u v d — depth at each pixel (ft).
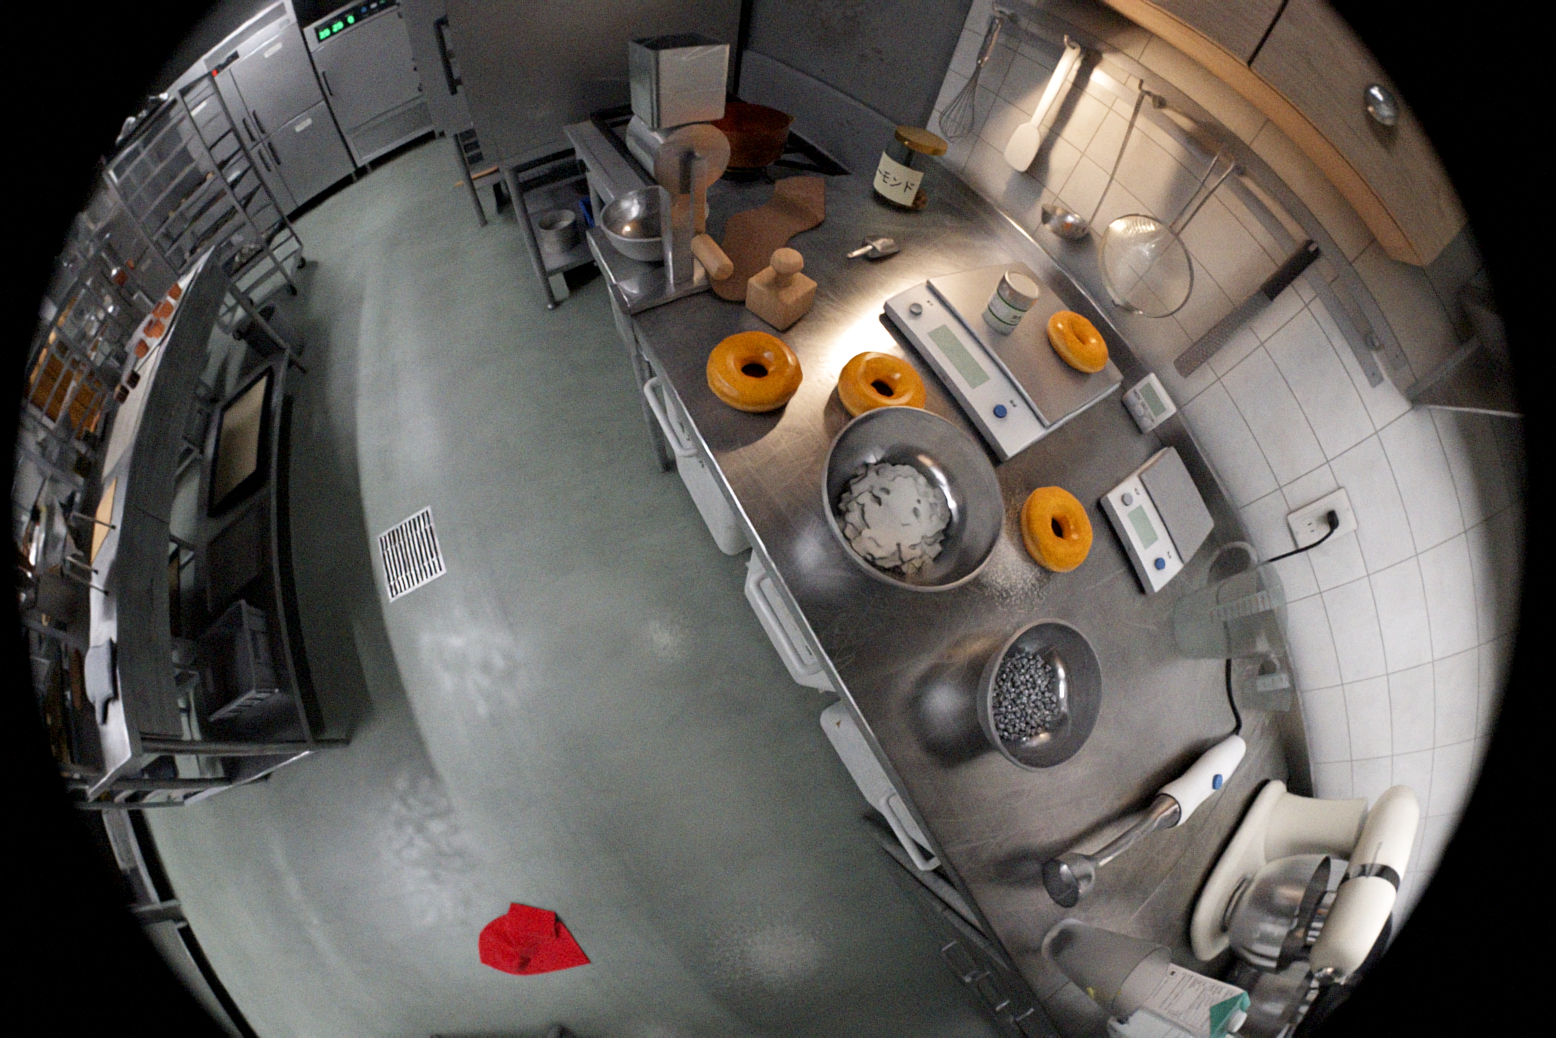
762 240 1.941
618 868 3.092
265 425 3.379
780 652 3.555
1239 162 0.800
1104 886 1.062
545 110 2.734
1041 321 1.779
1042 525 1.445
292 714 2.441
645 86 0.877
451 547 3.931
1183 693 1.387
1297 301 0.891
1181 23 0.369
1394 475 0.625
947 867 1.153
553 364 4.807
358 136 5.432
